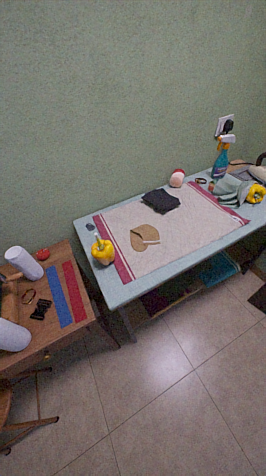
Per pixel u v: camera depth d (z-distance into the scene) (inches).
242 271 58.49
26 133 22.54
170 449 35.56
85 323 24.78
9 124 21.26
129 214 33.23
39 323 25.34
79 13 18.32
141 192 38.20
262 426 36.42
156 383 42.42
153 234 29.25
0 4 15.72
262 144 40.82
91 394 42.23
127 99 25.30
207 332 48.63
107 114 25.37
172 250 26.75
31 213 29.76
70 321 25.05
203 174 40.47
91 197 33.23
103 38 20.26
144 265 25.53
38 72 19.63
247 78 32.14
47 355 24.94
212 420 37.59
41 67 19.49
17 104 20.48
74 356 47.81
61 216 32.87
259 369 42.36
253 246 54.97
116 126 27.00
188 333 48.94
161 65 24.55
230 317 50.60
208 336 47.96
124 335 50.17
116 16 19.65
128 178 34.29
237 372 42.35
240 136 41.10
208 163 42.01
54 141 24.52
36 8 16.90
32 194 27.81
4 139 21.94
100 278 24.92
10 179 25.05
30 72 19.36
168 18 21.77
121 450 36.09
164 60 24.34
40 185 27.49
